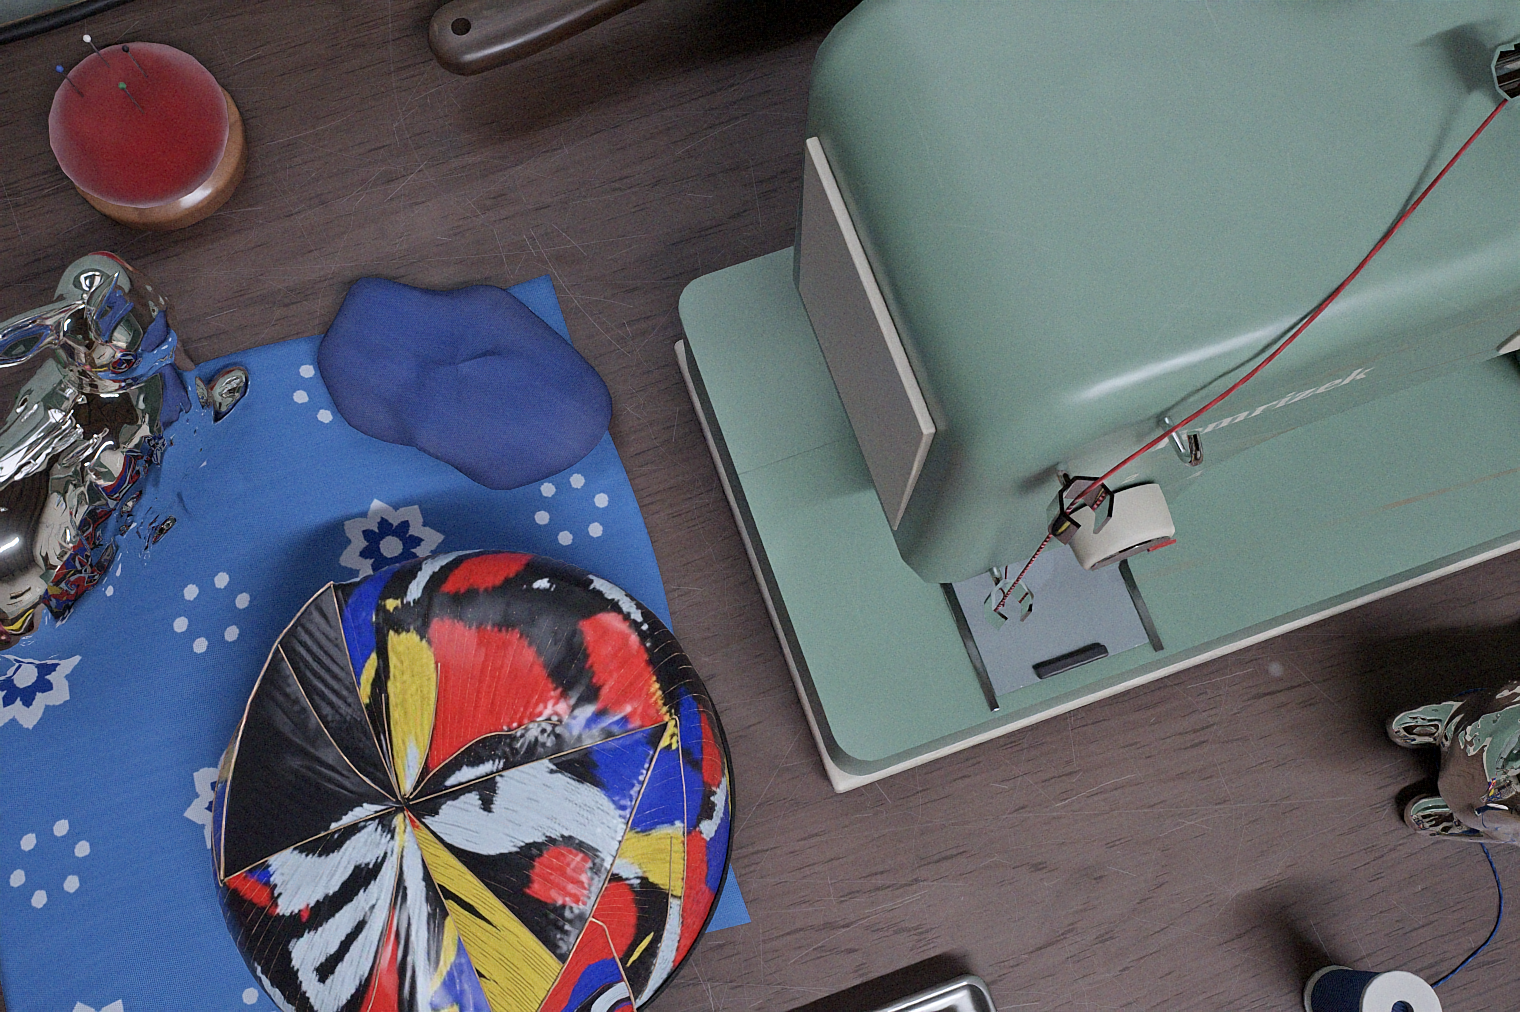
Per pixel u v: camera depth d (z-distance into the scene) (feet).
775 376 1.676
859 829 1.787
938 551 1.250
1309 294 0.988
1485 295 1.019
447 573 1.624
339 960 1.541
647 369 1.941
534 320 1.906
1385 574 1.613
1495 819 1.552
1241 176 1.009
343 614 1.627
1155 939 1.752
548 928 1.535
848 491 1.641
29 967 1.749
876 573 1.617
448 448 1.836
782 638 1.777
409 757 1.557
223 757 1.812
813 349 1.685
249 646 1.848
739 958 1.749
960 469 1.068
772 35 2.069
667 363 1.943
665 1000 1.737
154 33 2.075
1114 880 1.769
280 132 2.034
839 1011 1.733
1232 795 1.795
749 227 1.993
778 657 1.842
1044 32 1.037
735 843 1.783
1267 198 1.005
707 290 1.704
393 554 1.877
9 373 1.945
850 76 1.070
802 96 2.044
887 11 1.055
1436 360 1.150
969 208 1.014
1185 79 1.028
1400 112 1.023
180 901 1.768
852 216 1.113
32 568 1.655
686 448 1.913
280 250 1.989
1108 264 0.991
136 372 1.694
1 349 1.576
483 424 1.838
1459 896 1.763
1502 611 1.851
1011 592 1.347
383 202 2.006
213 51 2.067
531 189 2.010
